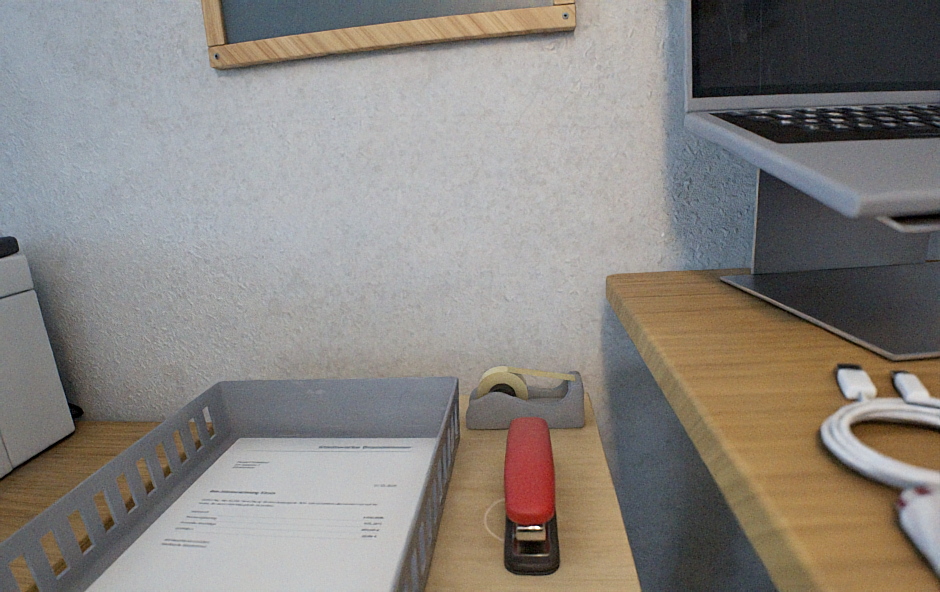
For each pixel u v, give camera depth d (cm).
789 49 41.7
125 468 39.4
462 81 55.0
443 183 58.2
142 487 41.0
